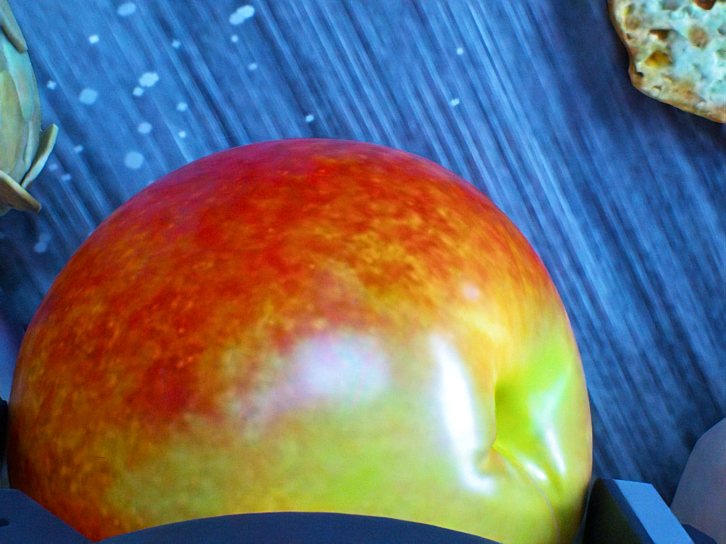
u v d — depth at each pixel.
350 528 0.096
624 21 0.249
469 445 0.197
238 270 0.200
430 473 0.195
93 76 0.246
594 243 0.267
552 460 0.216
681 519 0.270
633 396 0.278
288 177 0.209
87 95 0.246
